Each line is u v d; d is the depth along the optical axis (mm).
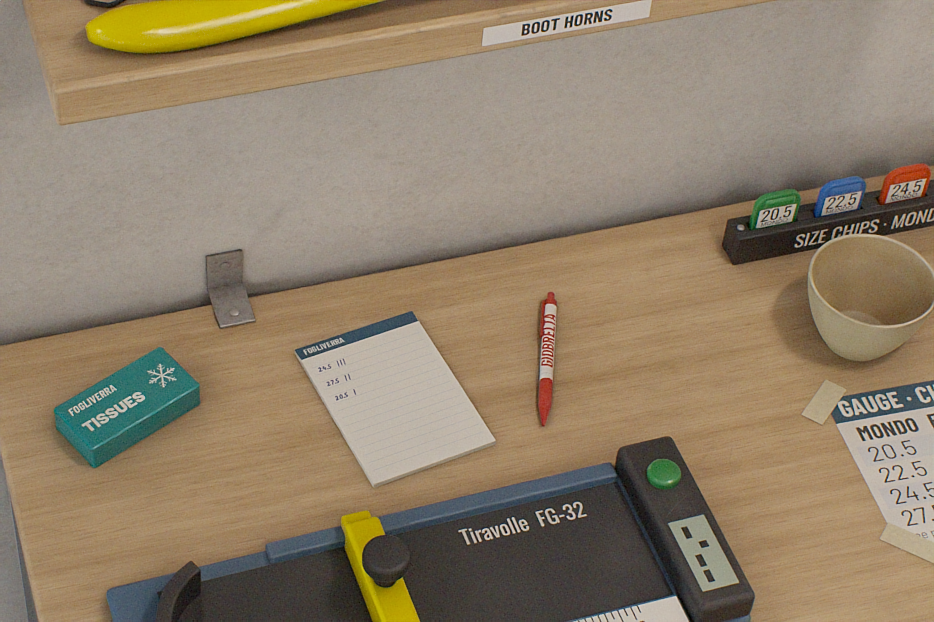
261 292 1788
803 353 1730
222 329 1735
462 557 1571
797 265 1795
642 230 1819
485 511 1598
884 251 1727
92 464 1636
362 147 1694
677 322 1750
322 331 1736
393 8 1452
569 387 1702
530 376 1709
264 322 1741
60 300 1729
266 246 1748
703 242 1811
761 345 1735
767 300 1768
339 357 1711
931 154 1897
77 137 1602
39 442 1655
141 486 1629
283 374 1705
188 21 1407
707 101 1765
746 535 1610
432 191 1754
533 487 1605
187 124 1623
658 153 1796
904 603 1572
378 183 1729
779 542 1606
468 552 1574
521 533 1586
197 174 1666
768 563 1593
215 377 1702
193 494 1625
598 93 1722
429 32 1424
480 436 1661
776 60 1751
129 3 1450
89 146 1613
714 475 1646
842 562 1595
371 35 1415
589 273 1784
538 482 1608
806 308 1763
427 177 1740
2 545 1947
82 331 1731
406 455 1647
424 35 1425
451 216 1783
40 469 1638
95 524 1604
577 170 1784
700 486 1639
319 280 1797
